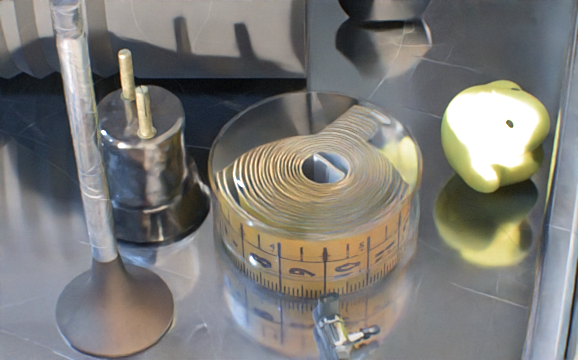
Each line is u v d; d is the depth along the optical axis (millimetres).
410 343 449
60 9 370
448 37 552
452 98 528
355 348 448
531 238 479
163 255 477
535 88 531
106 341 447
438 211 489
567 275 415
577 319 1429
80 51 381
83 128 399
